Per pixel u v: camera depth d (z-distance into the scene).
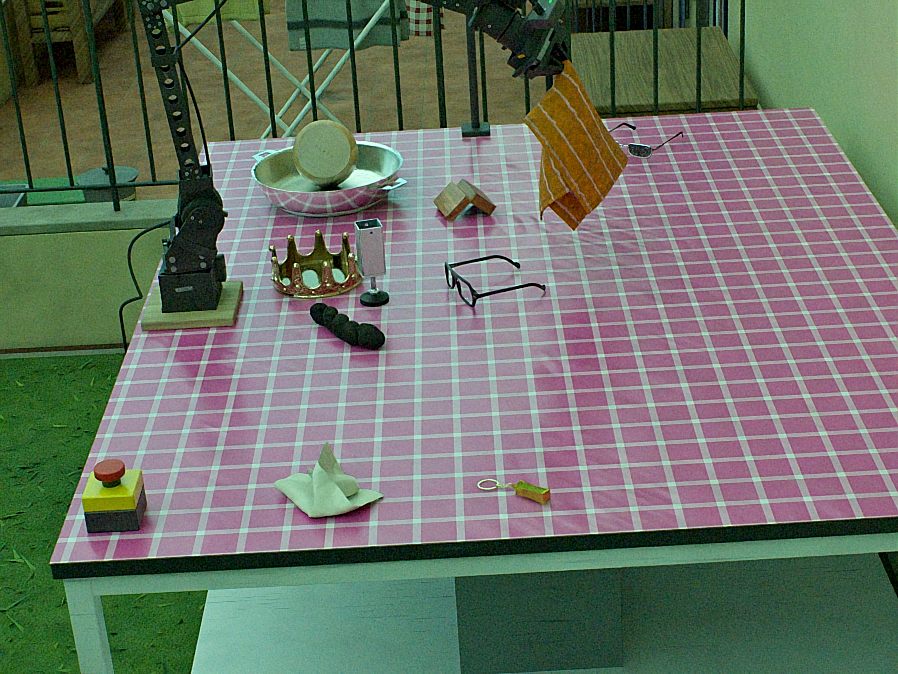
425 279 2.837
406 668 2.773
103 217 4.397
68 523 2.182
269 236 3.056
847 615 2.834
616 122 3.530
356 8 4.376
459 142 3.471
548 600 2.683
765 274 2.774
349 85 6.582
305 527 2.140
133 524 2.150
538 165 3.317
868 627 2.799
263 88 6.614
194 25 7.573
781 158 3.274
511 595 2.678
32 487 3.860
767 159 3.274
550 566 2.119
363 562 2.101
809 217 2.990
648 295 2.725
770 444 2.263
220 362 2.592
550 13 2.569
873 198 3.055
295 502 2.178
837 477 2.175
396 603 2.945
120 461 2.162
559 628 2.707
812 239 2.898
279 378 2.530
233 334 2.682
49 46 4.244
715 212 3.037
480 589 2.672
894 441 2.250
